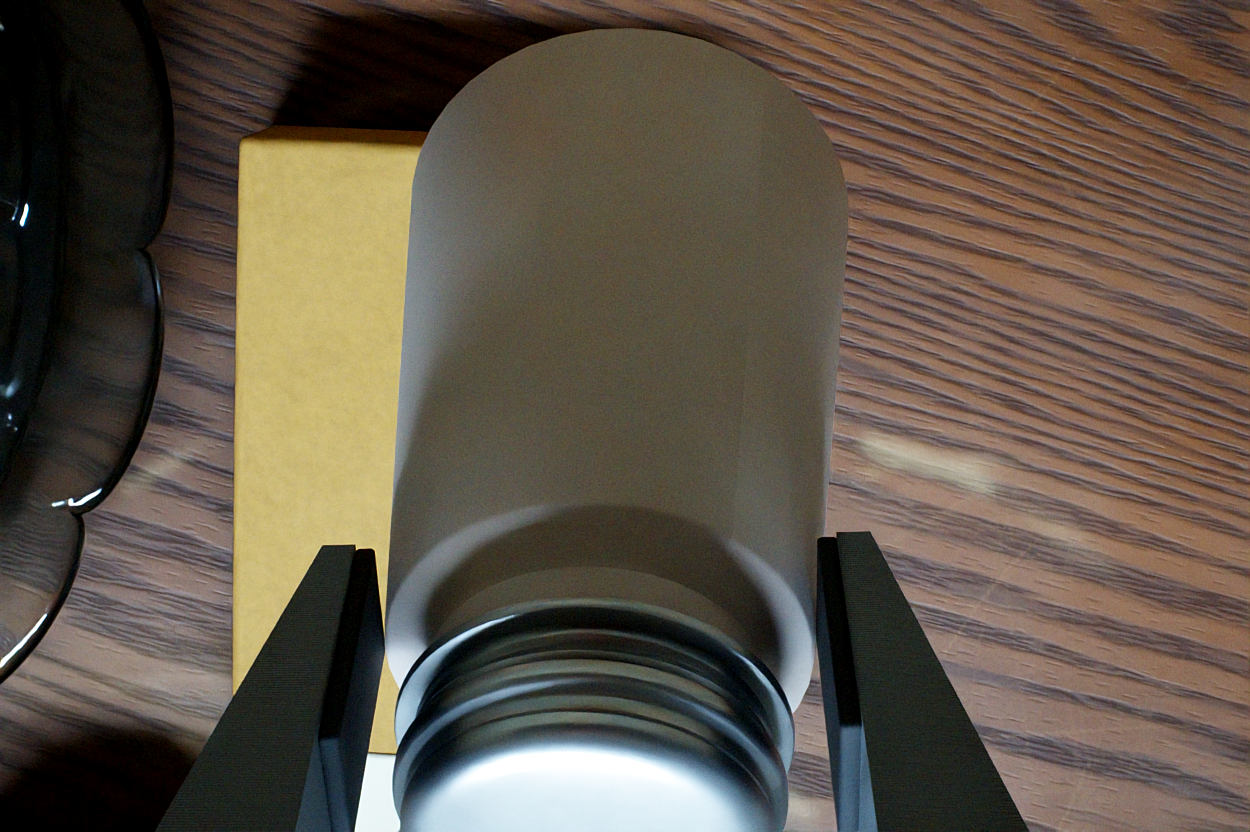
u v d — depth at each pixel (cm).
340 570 22.4
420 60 45.4
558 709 20.2
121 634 48.2
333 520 44.3
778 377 23.9
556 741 20.1
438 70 45.4
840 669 20.6
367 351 43.6
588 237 24.3
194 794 19.2
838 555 22.4
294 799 19.1
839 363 46.2
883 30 44.8
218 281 46.5
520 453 22.3
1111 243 45.3
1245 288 45.4
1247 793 47.5
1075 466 46.3
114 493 47.6
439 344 24.4
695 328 23.5
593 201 24.7
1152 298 45.5
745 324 23.9
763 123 26.4
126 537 47.7
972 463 46.4
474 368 23.5
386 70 45.5
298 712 20.2
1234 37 44.4
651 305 23.6
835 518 46.8
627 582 21.5
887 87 45.0
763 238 25.1
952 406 46.2
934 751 19.3
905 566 46.9
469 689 20.7
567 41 26.9
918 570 46.9
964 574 46.9
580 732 20.0
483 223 25.2
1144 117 44.8
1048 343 45.8
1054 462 46.3
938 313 45.8
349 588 22.2
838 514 46.8
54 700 48.6
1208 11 44.3
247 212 43.2
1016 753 47.6
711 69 26.6
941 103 45.0
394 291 43.3
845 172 45.4
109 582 48.0
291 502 44.3
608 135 25.5
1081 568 46.7
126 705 48.5
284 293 43.5
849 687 20.3
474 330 24.0
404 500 23.4
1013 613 47.0
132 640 48.2
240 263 43.4
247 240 43.3
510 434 22.5
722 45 45.0
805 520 23.2
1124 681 47.1
